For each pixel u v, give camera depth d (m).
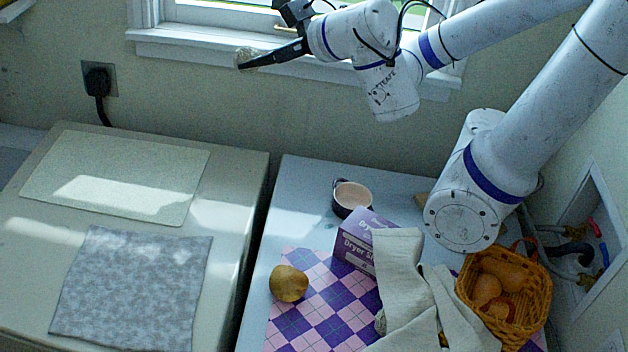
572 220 1.104
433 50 0.933
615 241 0.958
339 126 1.363
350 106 1.315
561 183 1.141
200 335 0.907
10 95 1.413
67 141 1.285
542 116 0.737
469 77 1.210
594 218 1.068
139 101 1.380
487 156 0.838
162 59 1.278
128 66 1.303
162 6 1.210
